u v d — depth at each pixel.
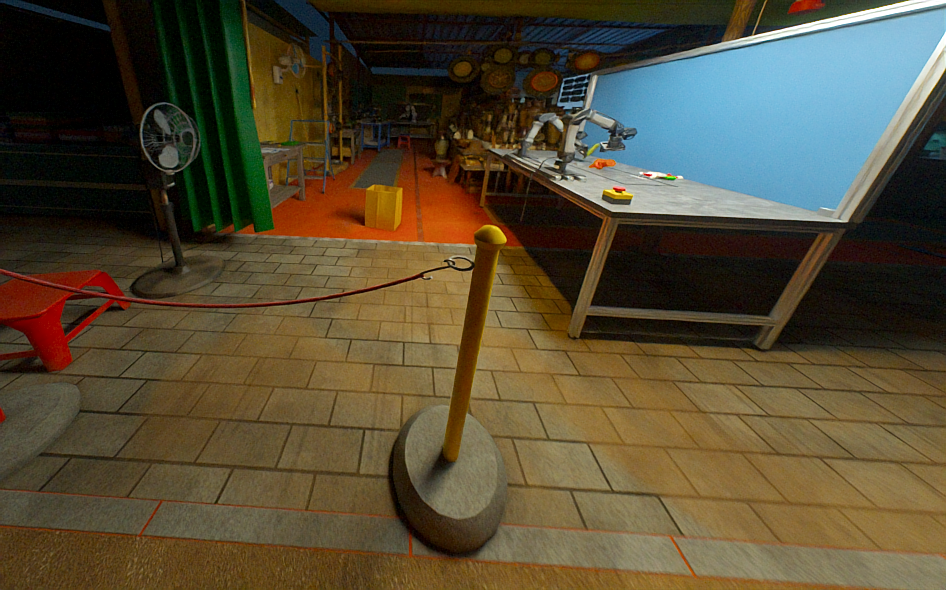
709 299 1.493
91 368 0.990
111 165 2.082
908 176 2.915
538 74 4.033
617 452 0.794
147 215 2.209
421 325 1.242
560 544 0.619
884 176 0.902
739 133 1.325
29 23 3.386
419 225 2.336
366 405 0.898
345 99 6.080
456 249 1.946
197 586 0.550
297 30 4.283
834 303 1.496
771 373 1.063
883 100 0.923
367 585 0.558
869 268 1.880
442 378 0.998
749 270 1.802
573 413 0.895
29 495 0.667
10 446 0.715
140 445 0.773
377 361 1.056
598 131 2.337
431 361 1.064
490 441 0.769
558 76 4.106
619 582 0.572
